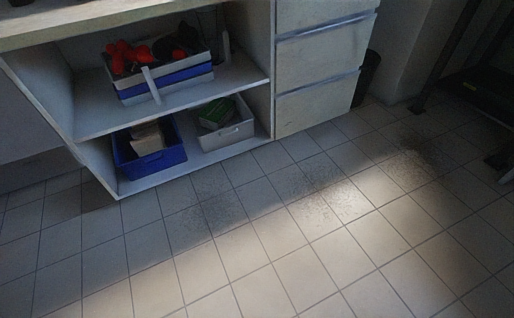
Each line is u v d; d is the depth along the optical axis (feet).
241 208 4.178
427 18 4.266
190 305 3.288
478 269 3.350
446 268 3.383
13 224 4.255
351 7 3.453
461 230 3.706
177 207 4.268
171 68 3.424
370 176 4.430
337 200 4.161
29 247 3.964
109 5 2.449
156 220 4.137
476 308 3.069
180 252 3.758
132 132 4.111
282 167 4.688
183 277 3.523
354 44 3.925
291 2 3.049
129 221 4.152
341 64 4.095
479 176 4.288
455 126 5.093
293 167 4.671
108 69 3.367
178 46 3.568
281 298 3.274
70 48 3.994
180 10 2.635
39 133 4.205
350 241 3.704
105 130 3.225
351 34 3.768
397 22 4.714
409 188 4.223
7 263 3.816
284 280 3.414
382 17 4.959
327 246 3.677
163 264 3.657
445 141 4.850
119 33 4.137
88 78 4.100
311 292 3.298
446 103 5.571
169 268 3.614
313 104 4.462
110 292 3.454
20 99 3.765
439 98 5.697
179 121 5.157
